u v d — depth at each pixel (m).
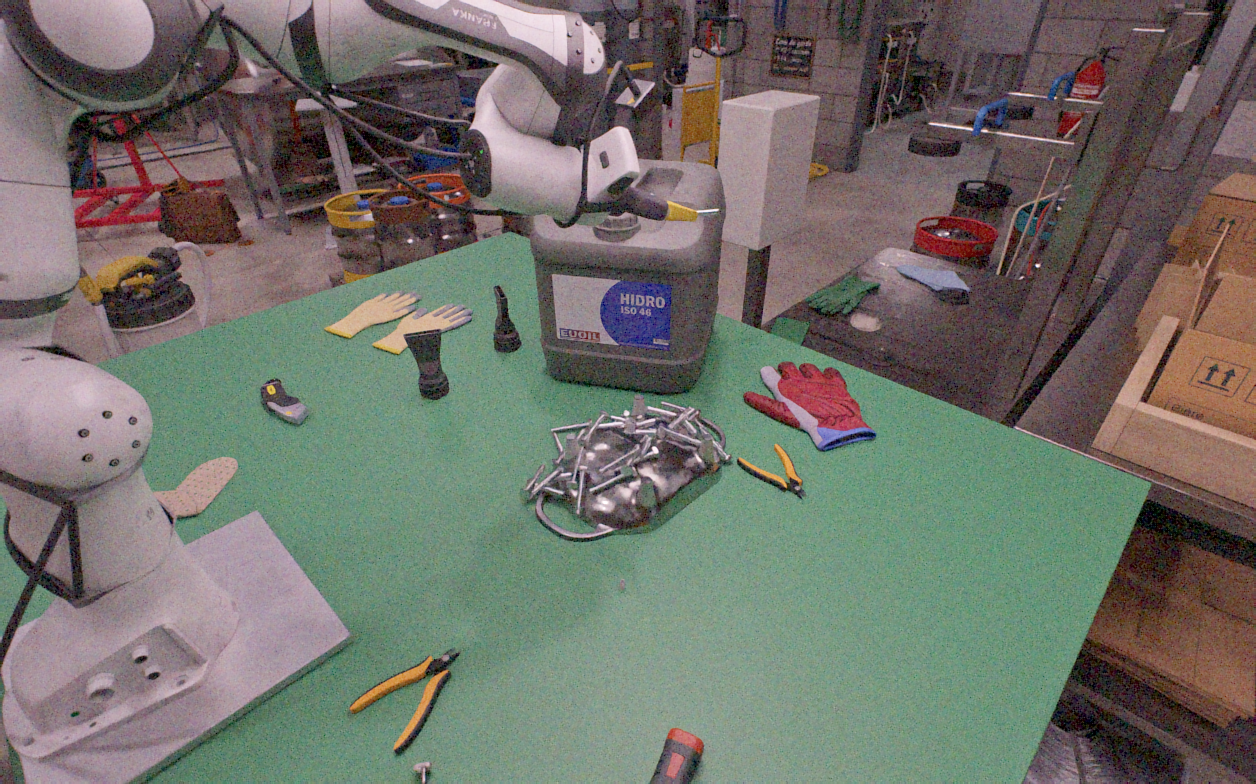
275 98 3.967
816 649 0.741
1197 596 1.447
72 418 0.493
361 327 1.392
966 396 1.580
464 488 0.974
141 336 2.089
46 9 0.430
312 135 4.893
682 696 0.695
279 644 0.736
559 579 0.829
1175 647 1.341
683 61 8.942
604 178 0.745
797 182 1.436
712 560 0.852
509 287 1.578
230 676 0.703
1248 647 1.339
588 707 0.686
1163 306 1.343
